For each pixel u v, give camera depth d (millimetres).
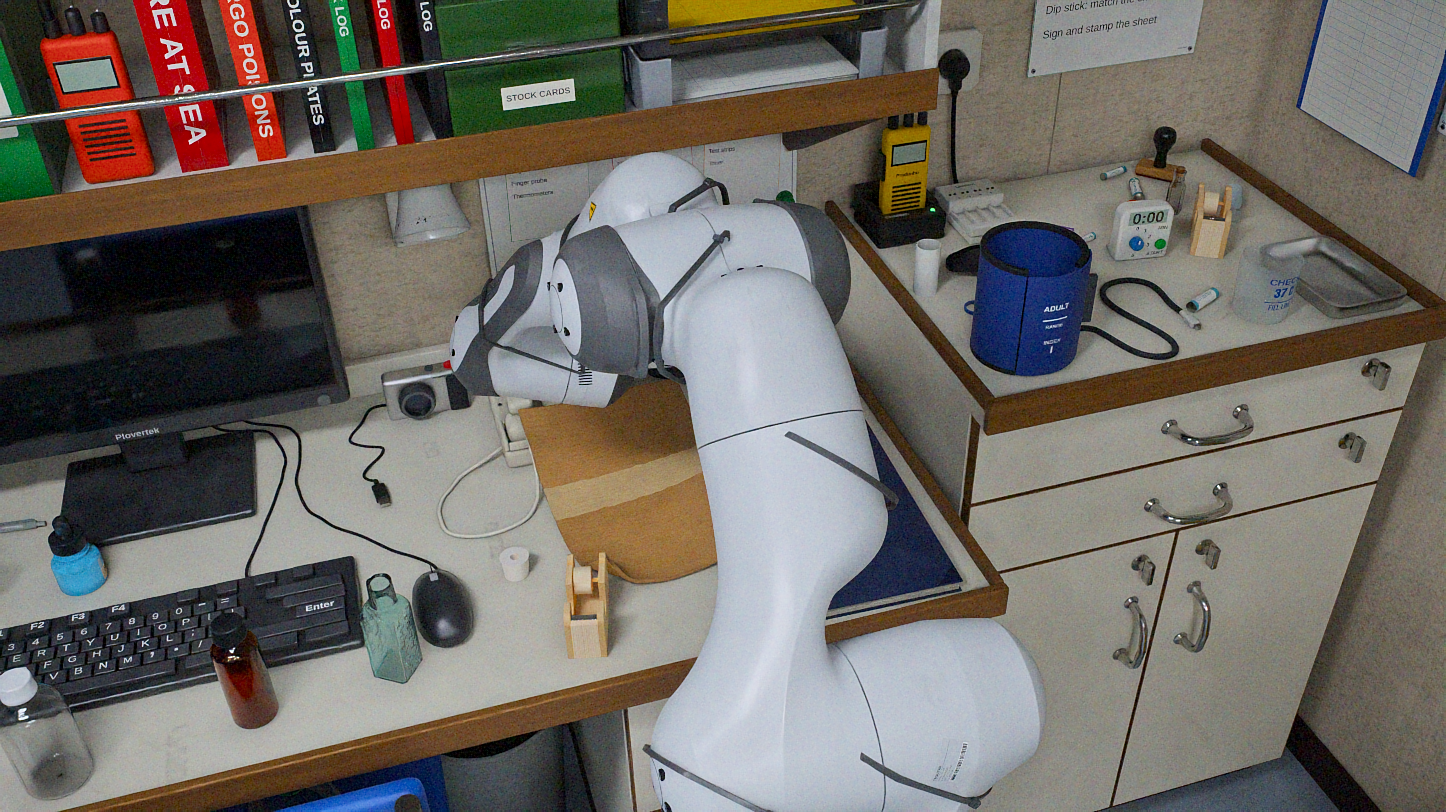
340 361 1547
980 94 1786
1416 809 1903
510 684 1326
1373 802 1990
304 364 1531
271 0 1450
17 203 1136
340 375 1555
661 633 1379
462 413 1703
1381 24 1632
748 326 816
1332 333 1506
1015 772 1855
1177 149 1939
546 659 1353
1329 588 1829
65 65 1136
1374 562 1889
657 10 1219
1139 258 1682
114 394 1482
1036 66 1782
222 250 1425
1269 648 1869
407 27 1304
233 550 1499
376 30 1199
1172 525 1649
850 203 1823
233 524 1535
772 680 777
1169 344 1526
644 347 871
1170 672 1829
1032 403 1426
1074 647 1732
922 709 790
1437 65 1562
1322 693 2061
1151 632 1764
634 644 1367
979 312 1479
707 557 1455
